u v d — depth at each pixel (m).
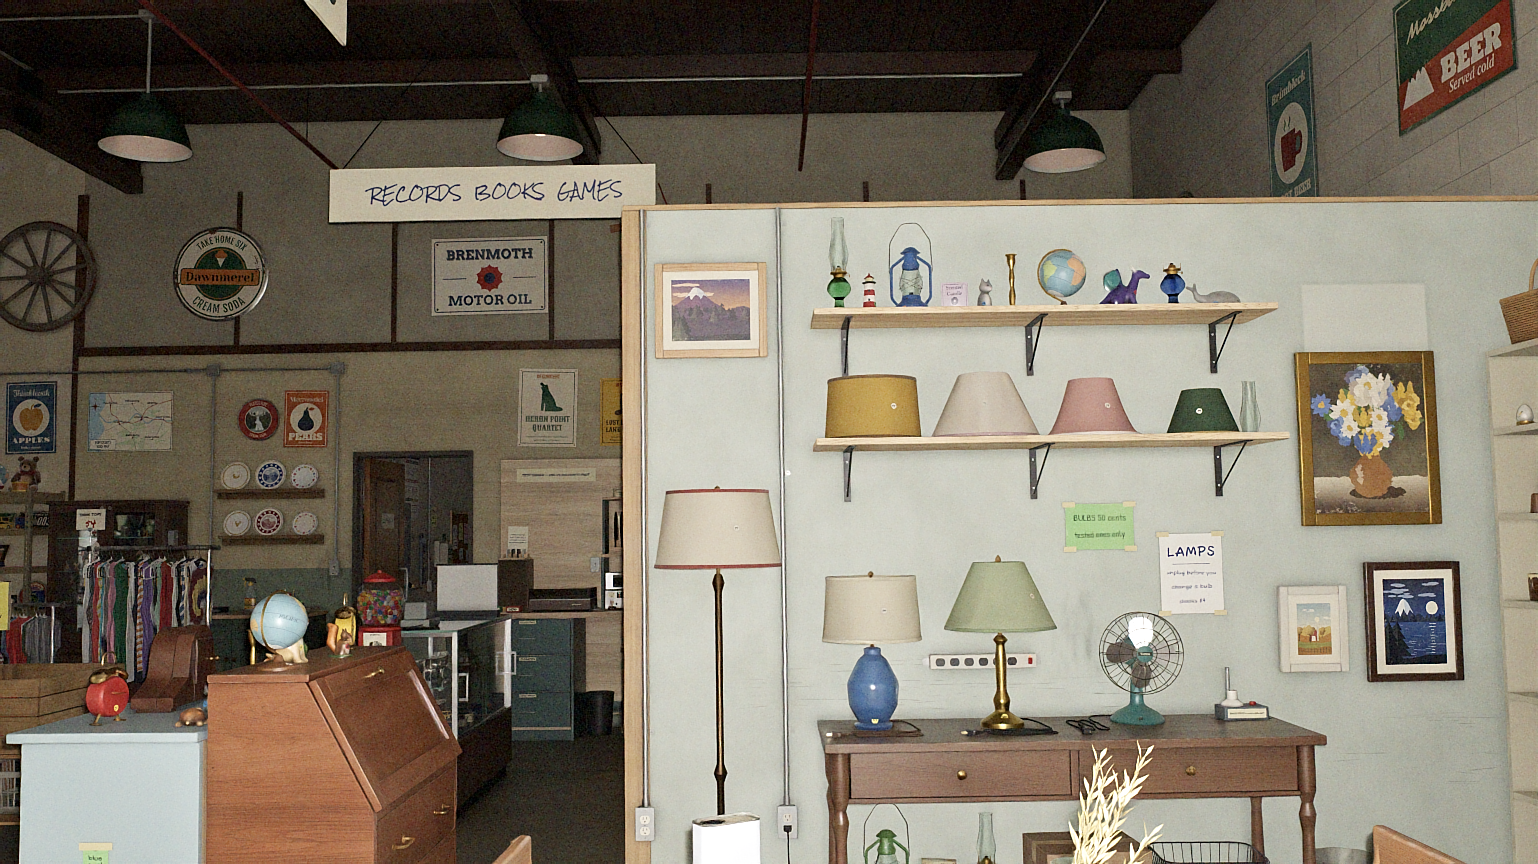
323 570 9.492
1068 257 4.296
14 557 9.502
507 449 9.564
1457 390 4.462
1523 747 4.294
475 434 9.573
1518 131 4.729
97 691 3.129
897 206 4.513
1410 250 4.503
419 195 6.046
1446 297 4.489
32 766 3.005
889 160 9.741
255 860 3.006
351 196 6.046
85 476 9.551
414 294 9.661
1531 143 4.649
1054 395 4.462
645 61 8.538
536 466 9.517
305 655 3.414
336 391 9.601
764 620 4.400
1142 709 4.187
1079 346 4.476
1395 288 4.492
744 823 2.054
